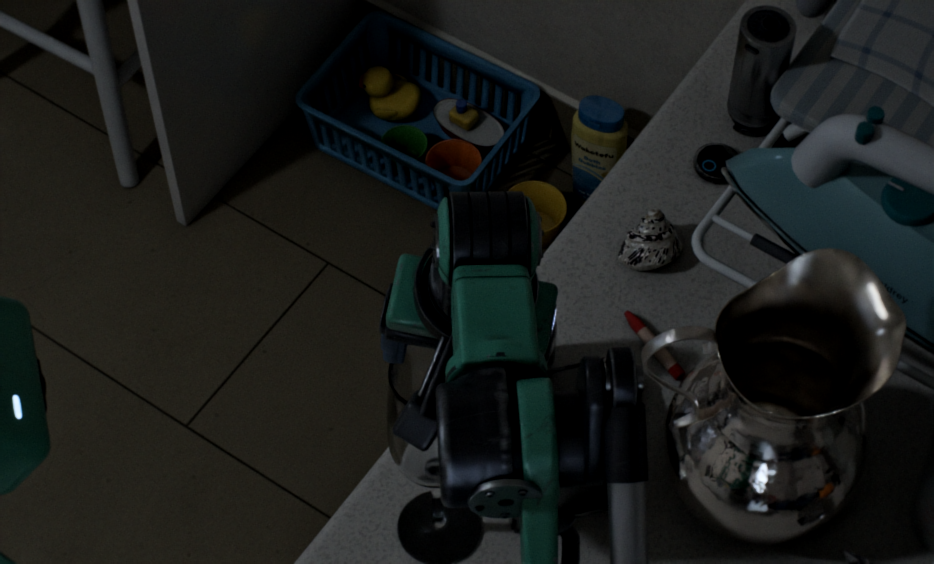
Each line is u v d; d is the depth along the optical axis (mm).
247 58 2457
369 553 1293
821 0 1527
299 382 2408
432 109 2649
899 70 1422
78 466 2342
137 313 2468
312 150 2614
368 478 1327
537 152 2609
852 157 1248
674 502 1313
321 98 2665
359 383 2407
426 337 908
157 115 2346
